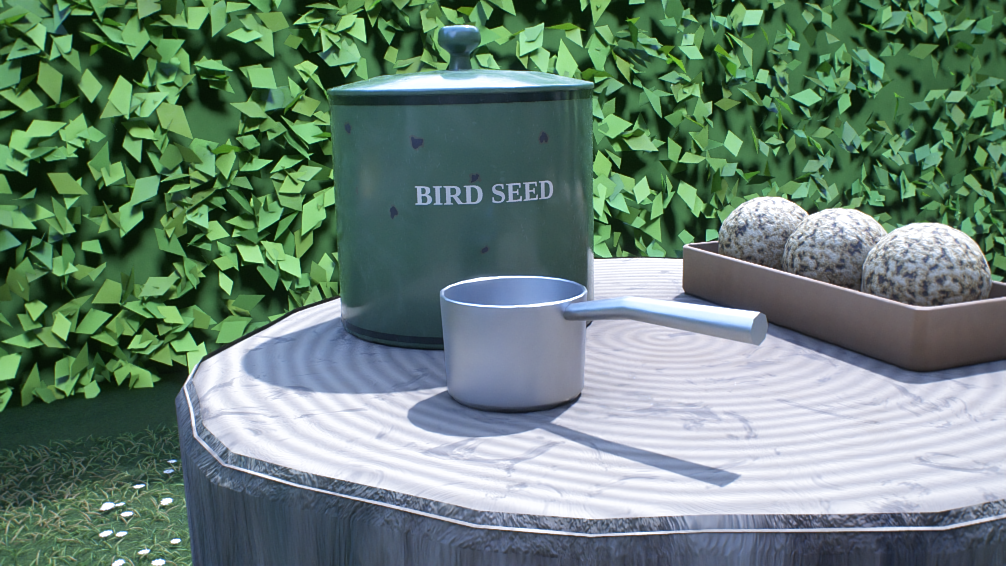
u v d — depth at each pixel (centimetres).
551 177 51.8
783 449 37.6
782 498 33.4
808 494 33.6
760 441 38.4
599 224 248.8
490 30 226.6
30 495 170.3
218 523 38.9
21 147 202.0
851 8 284.4
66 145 212.9
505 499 33.8
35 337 214.4
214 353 53.7
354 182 52.6
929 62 296.9
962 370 46.6
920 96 297.6
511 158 50.4
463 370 42.5
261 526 37.4
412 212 50.9
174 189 213.0
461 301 45.9
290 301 232.5
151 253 227.6
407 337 52.3
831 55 283.7
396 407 43.4
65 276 210.6
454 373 43.1
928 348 46.0
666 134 259.9
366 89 50.7
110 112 202.9
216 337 240.6
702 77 260.9
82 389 228.1
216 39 217.4
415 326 52.1
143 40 203.2
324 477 36.3
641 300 39.3
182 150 212.5
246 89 222.6
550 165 51.6
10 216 202.0
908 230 49.2
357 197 52.6
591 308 40.8
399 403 43.9
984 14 299.9
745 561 31.8
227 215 231.0
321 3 215.8
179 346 229.5
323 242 239.8
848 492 33.7
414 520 34.0
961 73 301.1
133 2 204.7
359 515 35.0
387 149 50.7
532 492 34.3
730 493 33.8
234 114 223.0
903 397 43.0
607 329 55.5
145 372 230.4
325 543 35.8
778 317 54.9
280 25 212.8
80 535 154.6
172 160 211.2
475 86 49.4
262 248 228.7
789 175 285.3
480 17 228.4
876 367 47.3
